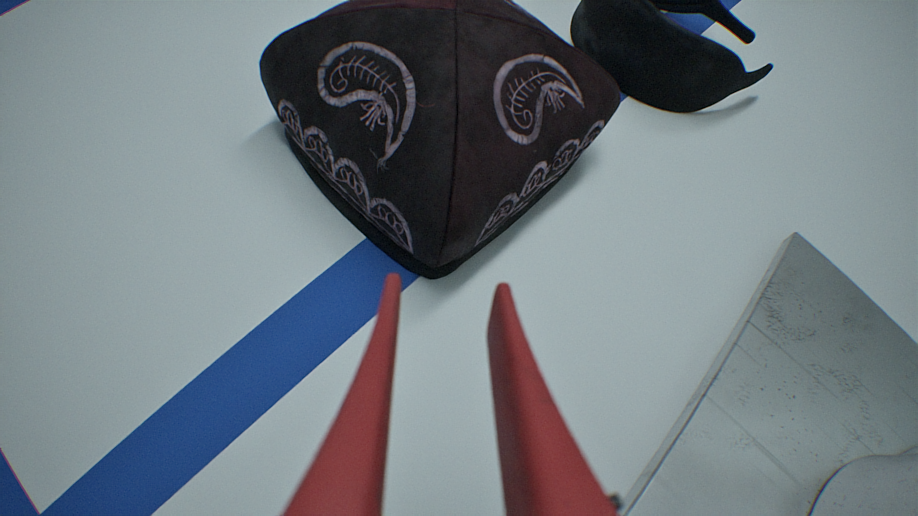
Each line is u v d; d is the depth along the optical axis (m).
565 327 0.302
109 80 0.335
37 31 0.349
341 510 0.064
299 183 0.319
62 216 0.283
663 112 0.400
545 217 0.335
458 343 0.288
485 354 0.287
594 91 0.294
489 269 0.312
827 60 0.492
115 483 0.225
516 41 0.267
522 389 0.089
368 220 0.297
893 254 0.377
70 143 0.307
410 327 0.288
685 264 0.336
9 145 0.299
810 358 0.298
